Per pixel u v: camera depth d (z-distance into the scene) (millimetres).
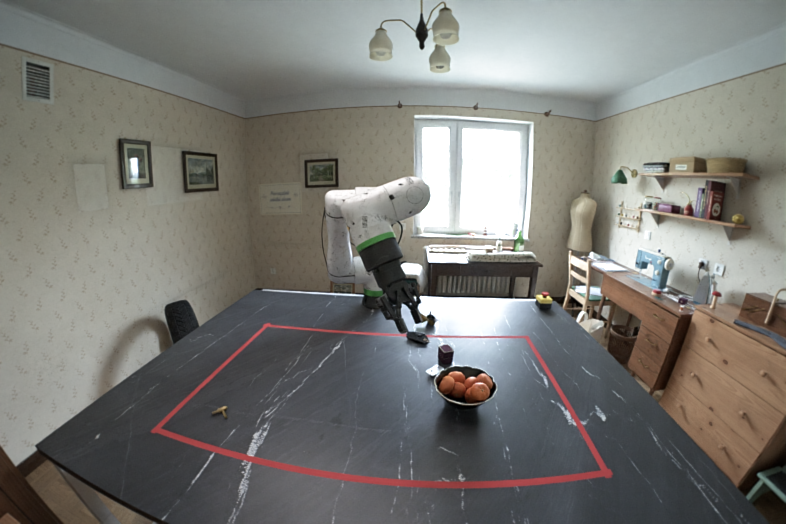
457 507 465
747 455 783
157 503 399
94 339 1419
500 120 3036
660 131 1876
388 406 770
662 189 1933
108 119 1420
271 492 482
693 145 1549
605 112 2640
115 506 860
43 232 1079
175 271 2259
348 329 1223
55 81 996
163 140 1975
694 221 1613
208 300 2741
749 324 958
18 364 905
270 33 1648
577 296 2619
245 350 1018
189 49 1642
